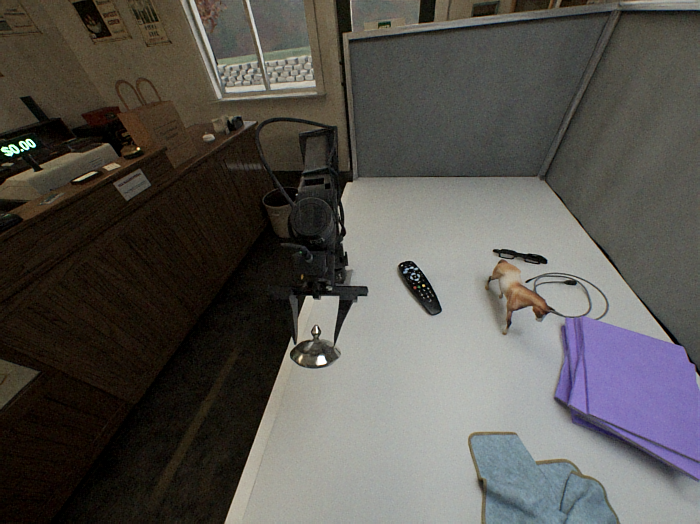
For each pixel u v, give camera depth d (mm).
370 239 946
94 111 3062
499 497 407
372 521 416
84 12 2692
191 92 3038
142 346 1316
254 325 1694
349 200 1164
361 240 947
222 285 1860
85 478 1146
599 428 466
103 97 3357
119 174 1093
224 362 1522
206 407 1345
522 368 565
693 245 547
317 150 549
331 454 487
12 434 878
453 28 873
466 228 937
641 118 686
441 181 1208
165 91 3103
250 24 2511
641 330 599
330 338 667
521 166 1141
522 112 1002
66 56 2968
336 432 512
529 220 935
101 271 1105
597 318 627
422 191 1159
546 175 1125
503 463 444
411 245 899
